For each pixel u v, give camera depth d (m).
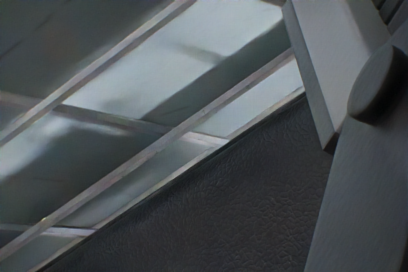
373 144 0.071
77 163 0.757
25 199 0.775
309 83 0.093
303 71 0.096
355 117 0.072
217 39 0.680
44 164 0.738
